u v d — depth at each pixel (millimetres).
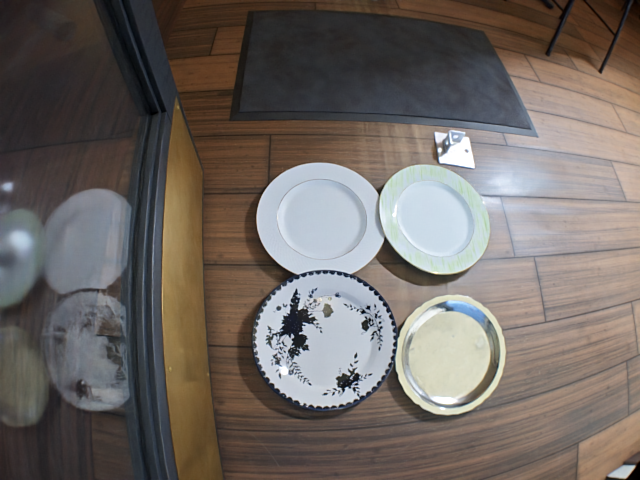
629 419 543
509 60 1083
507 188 828
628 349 634
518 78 1038
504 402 601
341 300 684
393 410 602
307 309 674
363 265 706
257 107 890
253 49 998
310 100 906
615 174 888
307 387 609
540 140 914
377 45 1031
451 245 746
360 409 603
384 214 753
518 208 804
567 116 981
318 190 791
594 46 1284
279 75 946
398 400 610
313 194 786
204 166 817
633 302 693
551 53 1157
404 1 1200
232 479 530
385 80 956
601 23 1484
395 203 771
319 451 564
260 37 1027
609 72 1186
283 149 845
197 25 1074
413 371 634
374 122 894
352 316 672
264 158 832
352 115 895
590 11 1543
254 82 931
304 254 718
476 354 647
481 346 654
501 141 897
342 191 790
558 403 590
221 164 821
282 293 672
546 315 684
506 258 744
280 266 721
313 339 651
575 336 659
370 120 894
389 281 715
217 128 868
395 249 717
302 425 586
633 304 690
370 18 1104
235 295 691
